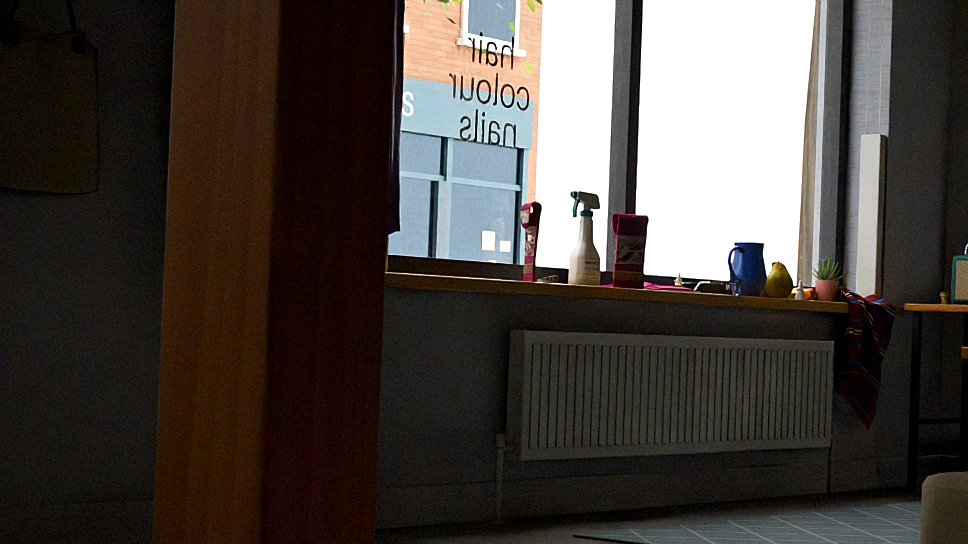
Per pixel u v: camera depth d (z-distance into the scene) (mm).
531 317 4644
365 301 680
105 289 3668
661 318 5054
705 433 5064
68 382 3605
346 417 673
